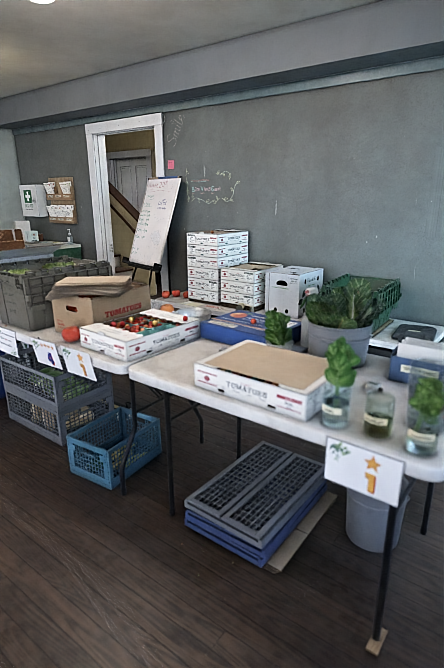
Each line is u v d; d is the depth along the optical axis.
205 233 3.802
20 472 2.379
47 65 4.044
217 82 3.548
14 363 2.727
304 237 3.767
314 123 3.481
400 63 3.009
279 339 1.802
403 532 1.943
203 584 1.688
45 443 2.658
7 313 2.405
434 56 2.881
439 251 3.166
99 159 5.128
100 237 5.348
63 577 1.722
